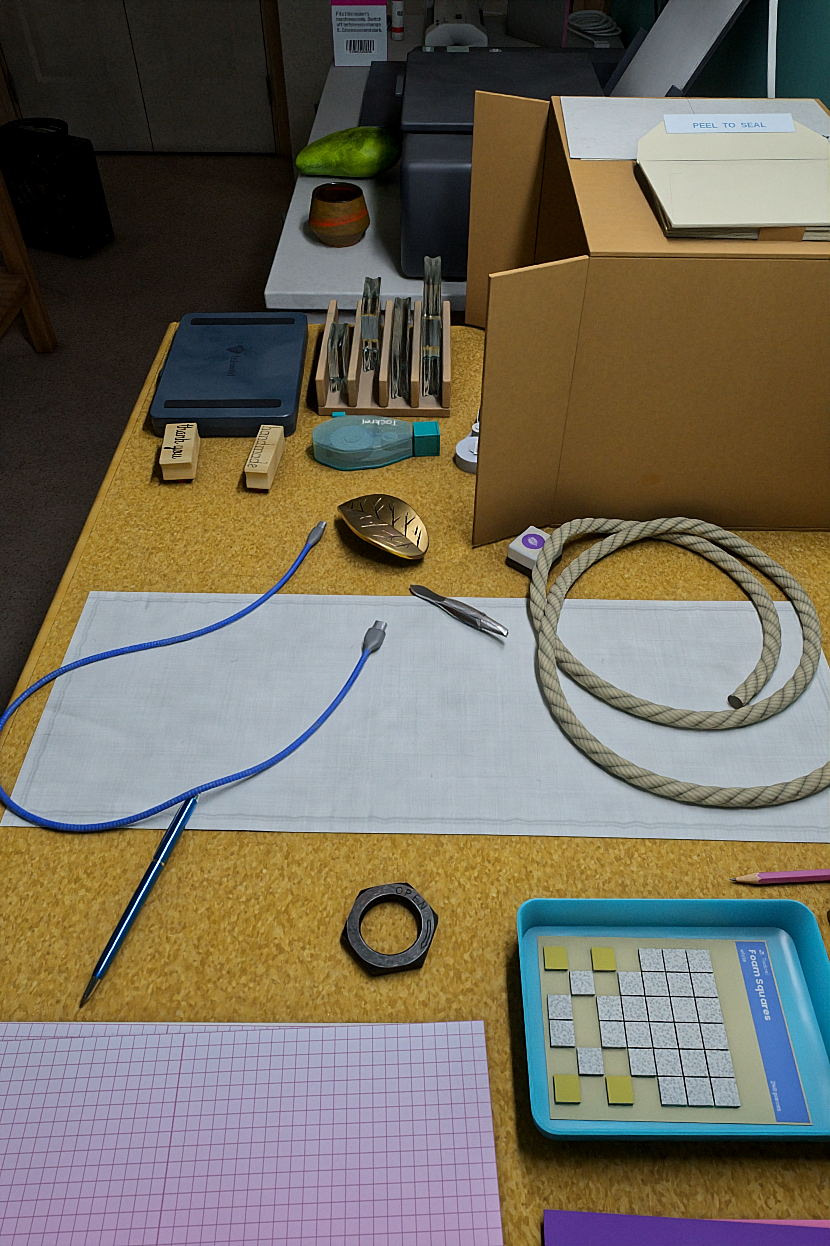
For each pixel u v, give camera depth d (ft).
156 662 2.043
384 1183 1.327
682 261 1.834
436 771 1.841
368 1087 1.417
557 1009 1.493
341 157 3.883
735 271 1.848
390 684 2.000
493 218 2.793
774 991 1.522
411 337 2.990
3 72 10.291
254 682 2.003
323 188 3.508
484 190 2.746
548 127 2.543
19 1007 1.516
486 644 2.083
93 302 8.347
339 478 2.517
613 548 2.277
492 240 2.844
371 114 4.401
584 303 1.906
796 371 2.015
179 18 9.871
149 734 1.902
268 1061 1.443
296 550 2.309
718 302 1.898
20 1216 1.297
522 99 2.522
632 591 2.208
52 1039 1.466
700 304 1.902
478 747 1.882
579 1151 1.370
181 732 1.905
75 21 9.912
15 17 9.888
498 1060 1.459
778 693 1.937
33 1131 1.373
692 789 1.769
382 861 1.704
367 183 3.979
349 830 1.746
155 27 9.931
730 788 1.772
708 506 2.308
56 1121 1.382
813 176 1.990
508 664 2.041
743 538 2.345
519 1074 1.445
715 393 2.061
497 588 2.215
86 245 8.928
